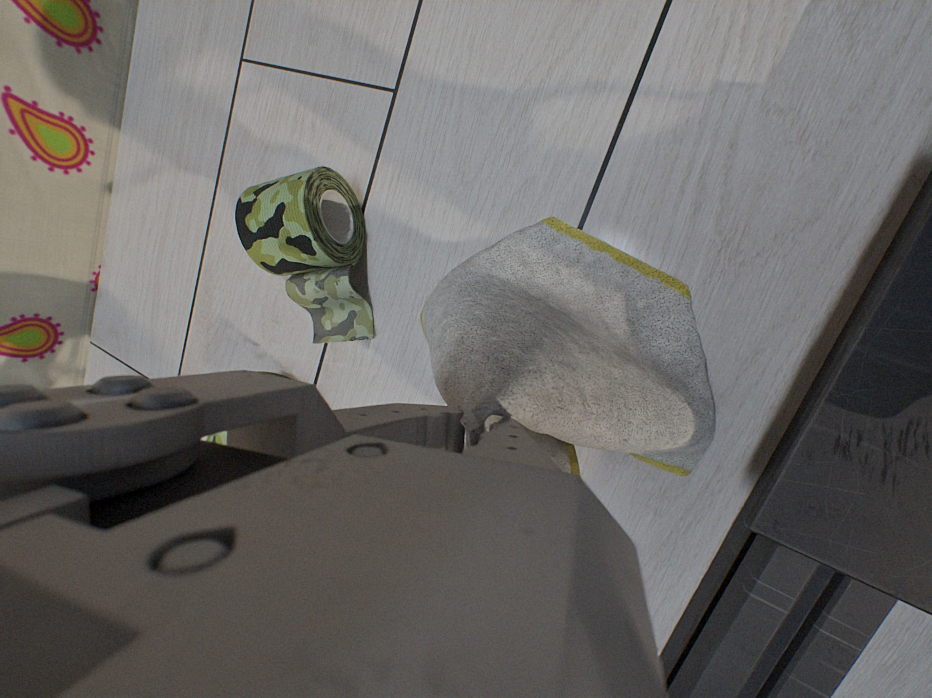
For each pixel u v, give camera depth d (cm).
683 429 16.9
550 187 21.6
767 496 15.1
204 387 5.3
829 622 15.2
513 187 22.3
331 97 26.3
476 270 21.4
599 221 20.8
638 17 19.5
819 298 17.7
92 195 34.3
